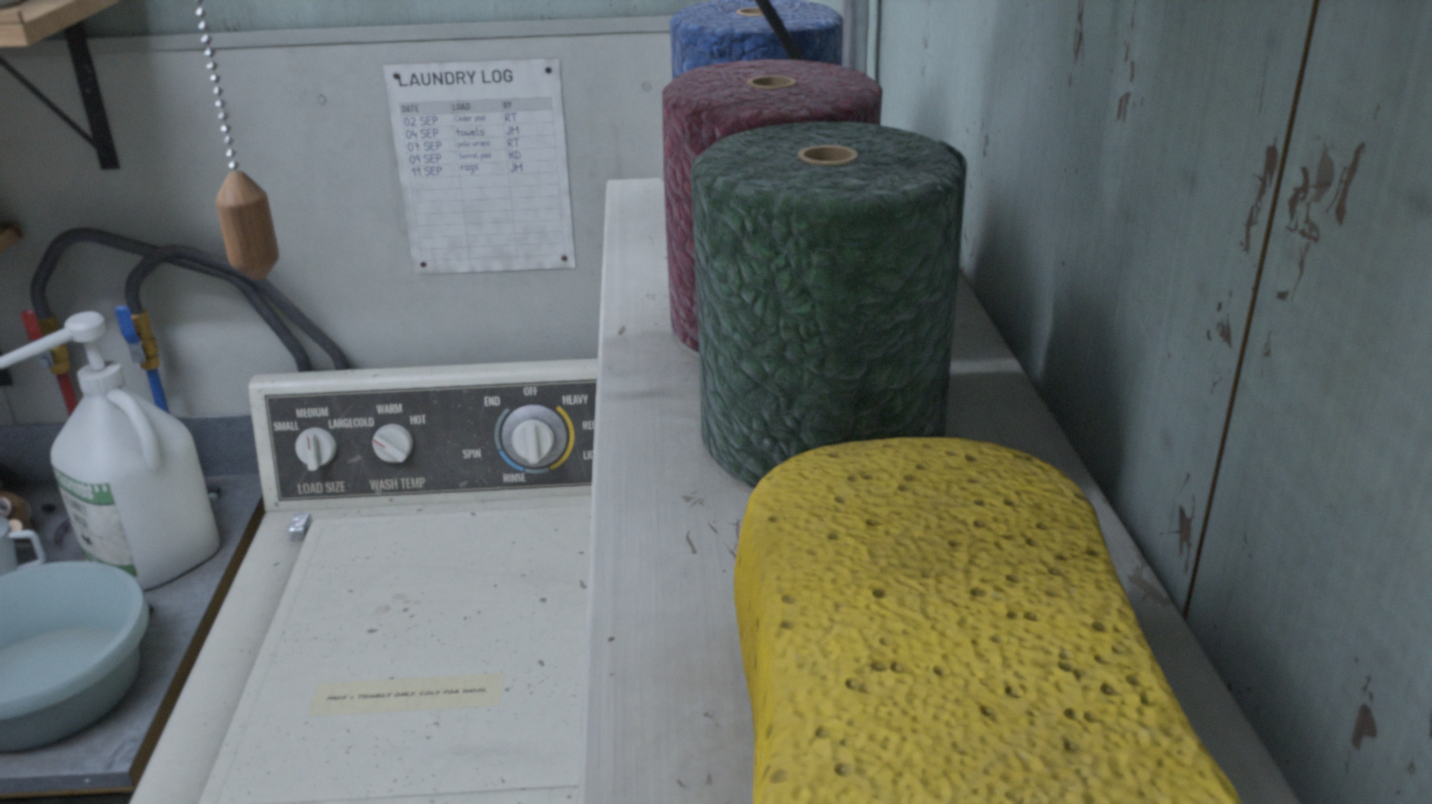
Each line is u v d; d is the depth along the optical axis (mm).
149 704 1297
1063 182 455
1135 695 236
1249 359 318
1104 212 416
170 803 1152
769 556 280
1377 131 257
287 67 1446
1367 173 261
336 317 1609
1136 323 393
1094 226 426
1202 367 346
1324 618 287
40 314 1528
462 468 1598
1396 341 254
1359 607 272
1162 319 372
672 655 339
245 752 1179
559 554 1463
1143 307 386
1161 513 380
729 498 410
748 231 367
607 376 493
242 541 1586
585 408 1587
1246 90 313
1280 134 297
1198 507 353
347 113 1478
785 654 249
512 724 1207
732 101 456
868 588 268
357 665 1291
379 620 1358
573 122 1502
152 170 1496
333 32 1427
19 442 1665
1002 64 525
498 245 1572
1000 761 222
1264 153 305
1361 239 265
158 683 1327
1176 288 361
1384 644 263
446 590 1404
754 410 395
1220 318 334
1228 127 323
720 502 408
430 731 1201
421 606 1379
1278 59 296
